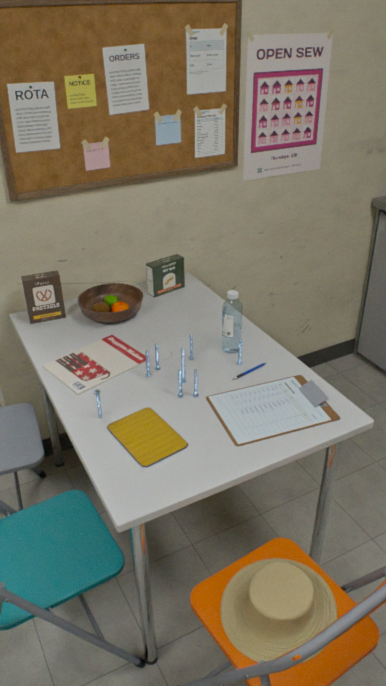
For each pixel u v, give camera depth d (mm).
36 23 1653
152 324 1988
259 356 1804
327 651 1281
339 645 1293
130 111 1915
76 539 1564
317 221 2578
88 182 1966
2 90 1698
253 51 2035
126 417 1542
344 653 1275
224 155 2171
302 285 2728
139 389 1660
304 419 1526
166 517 2181
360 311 3007
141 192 2098
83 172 1942
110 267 2187
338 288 2860
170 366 1761
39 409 2345
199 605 1385
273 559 1495
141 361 1780
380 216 2675
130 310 1951
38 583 1445
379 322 2875
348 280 2867
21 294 2065
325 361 3085
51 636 1766
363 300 2963
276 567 1379
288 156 2329
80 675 1660
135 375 1722
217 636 1317
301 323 2853
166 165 2076
